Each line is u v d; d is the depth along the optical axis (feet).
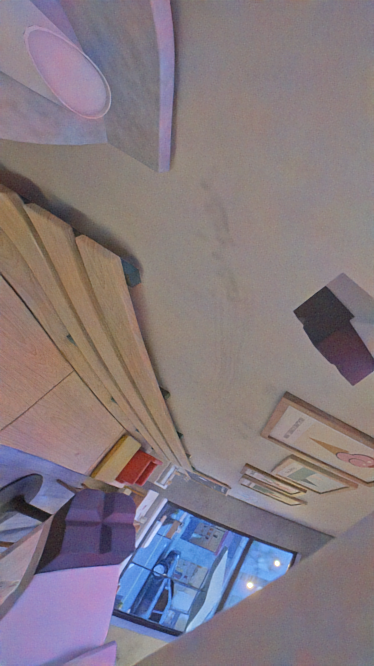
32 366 2.159
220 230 1.175
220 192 1.028
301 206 1.008
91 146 0.934
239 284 1.414
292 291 1.361
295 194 0.975
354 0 0.509
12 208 1.076
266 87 0.707
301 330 1.575
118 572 0.167
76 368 2.839
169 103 0.719
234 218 1.111
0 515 3.687
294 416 2.453
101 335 1.958
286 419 2.559
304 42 0.598
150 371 2.283
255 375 2.138
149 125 0.750
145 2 0.514
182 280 1.499
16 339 1.867
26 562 2.220
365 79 0.653
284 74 0.672
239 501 11.280
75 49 0.455
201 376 2.446
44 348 2.220
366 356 0.169
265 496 7.780
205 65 0.668
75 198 1.178
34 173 1.098
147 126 0.753
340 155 0.837
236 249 1.239
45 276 1.513
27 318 1.886
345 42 0.586
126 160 0.970
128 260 1.476
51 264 1.433
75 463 3.639
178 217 1.164
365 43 0.580
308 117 0.762
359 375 0.179
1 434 2.107
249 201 1.035
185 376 2.558
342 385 1.912
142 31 0.552
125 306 1.529
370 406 2.034
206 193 1.042
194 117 0.805
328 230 1.061
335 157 0.845
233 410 2.885
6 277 1.568
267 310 1.517
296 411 2.358
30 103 0.588
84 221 1.298
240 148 0.876
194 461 6.744
